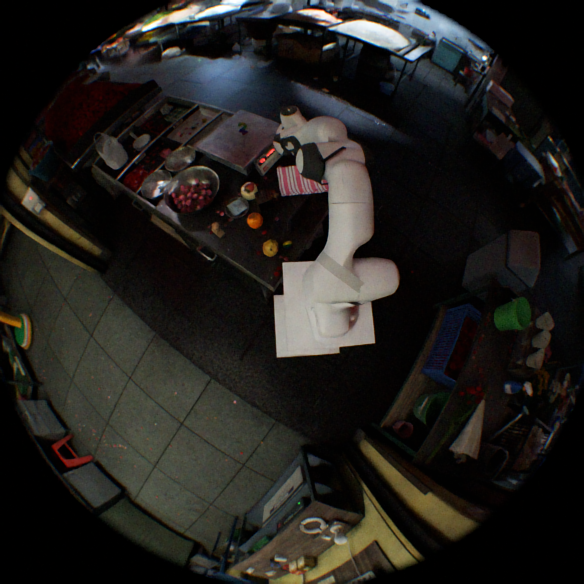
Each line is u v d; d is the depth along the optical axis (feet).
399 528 1.762
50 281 5.821
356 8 9.538
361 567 1.407
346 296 1.982
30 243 6.106
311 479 3.534
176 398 5.366
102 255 5.687
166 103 4.504
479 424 2.866
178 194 3.549
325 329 2.860
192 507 4.486
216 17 7.157
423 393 5.179
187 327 5.830
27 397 3.953
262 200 3.377
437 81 9.935
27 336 4.866
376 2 8.240
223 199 3.609
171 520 4.208
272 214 3.578
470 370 3.443
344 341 3.065
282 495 4.216
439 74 10.405
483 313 3.745
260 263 3.382
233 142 3.424
